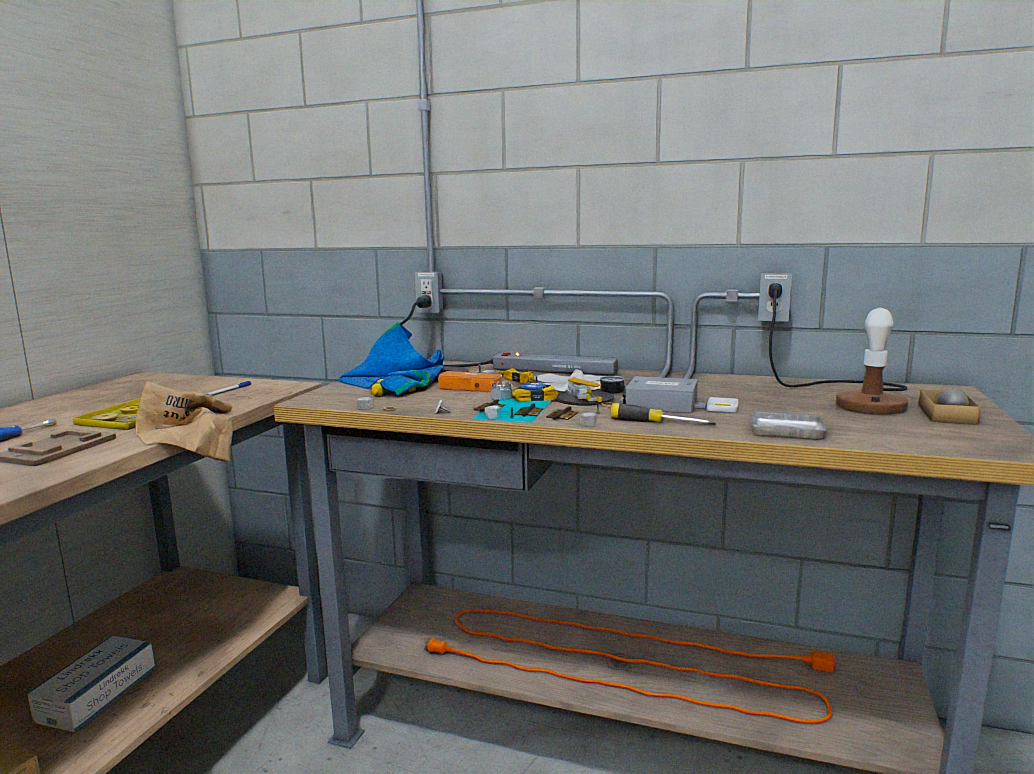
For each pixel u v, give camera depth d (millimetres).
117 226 2011
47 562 1867
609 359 1854
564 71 1815
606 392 1637
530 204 1922
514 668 1766
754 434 1322
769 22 1640
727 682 1694
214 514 2448
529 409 1495
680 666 1759
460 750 1801
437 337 2103
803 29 1621
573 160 1858
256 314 2298
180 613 1932
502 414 1494
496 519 2177
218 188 2238
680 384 1524
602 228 1873
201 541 2396
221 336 2365
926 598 1713
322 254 2168
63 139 1838
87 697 1502
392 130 2004
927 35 1546
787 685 1665
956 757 1323
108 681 1554
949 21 1527
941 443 1246
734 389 1668
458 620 1985
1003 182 1561
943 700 1857
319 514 1689
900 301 1681
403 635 1918
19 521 1186
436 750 1802
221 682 2088
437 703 1980
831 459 1240
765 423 1376
